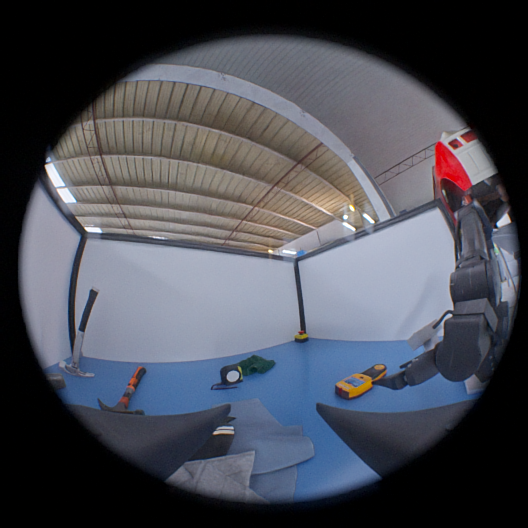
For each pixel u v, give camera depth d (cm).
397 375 12.3
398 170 257.6
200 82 46.4
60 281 19.0
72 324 22.2
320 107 137.8
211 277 75.5
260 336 81.9
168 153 224.9
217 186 389.4
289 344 85.1
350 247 78.9
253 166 325.9
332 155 277.9
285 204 515.7
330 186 390.9
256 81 87.4
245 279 87.3
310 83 87.9
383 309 59.1
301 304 104.5
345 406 20.1
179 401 23.0
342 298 80.6
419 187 295.1
